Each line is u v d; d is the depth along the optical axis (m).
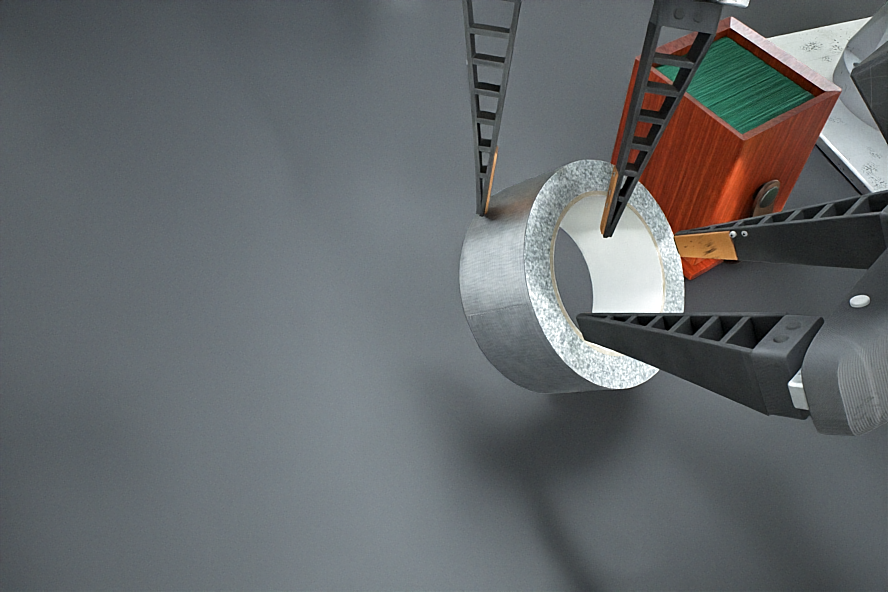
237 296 0.502
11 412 0.449
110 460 0.431
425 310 0.496
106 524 0.409
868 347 0.228
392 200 0.556
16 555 0.398
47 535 0.405
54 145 0.588
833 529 0.411
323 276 0.513
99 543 0.403
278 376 0.465
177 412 0.450
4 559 0.397
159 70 0.645
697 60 0.332
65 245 0.527
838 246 0.321
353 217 0.545
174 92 0.628
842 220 0.313
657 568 0.397
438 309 0.497
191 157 0.581
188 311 0.494
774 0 0.717
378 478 0.426
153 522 0.410
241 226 0.539
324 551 0.401
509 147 0.591
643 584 0.392
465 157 0.584
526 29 0.685
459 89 0.633
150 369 0.468
